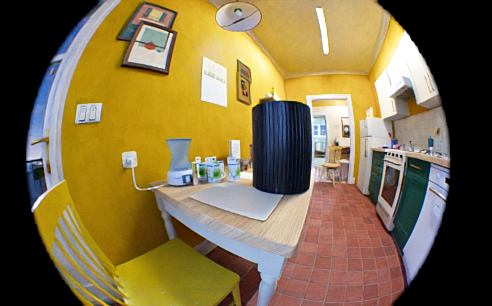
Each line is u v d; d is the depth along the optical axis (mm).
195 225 432
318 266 658
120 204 458
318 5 524
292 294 475
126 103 460
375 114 1731
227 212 333
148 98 561
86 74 205
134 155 531
